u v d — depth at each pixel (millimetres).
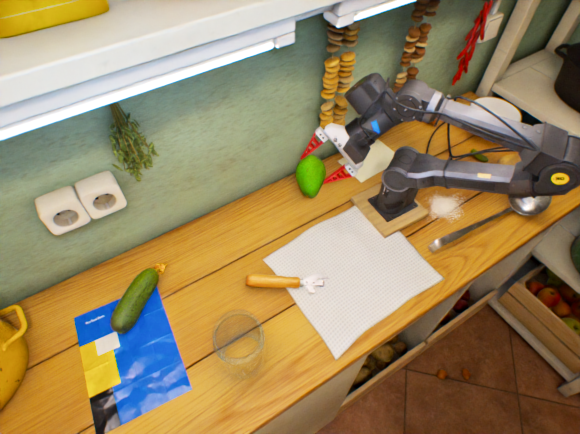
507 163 975
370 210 924
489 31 1028
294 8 395
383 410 1450
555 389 1493
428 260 857
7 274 741
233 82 721
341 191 979
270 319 777
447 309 1163
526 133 635
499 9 1023
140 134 689
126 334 757
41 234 721
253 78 740
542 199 919
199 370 717
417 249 875
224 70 693
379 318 775
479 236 896
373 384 1309
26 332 760
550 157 612
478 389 1494
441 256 864
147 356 732
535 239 1242
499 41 1099
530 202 937
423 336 1357
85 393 693
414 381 1511
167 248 877
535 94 1139
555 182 635
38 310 788
